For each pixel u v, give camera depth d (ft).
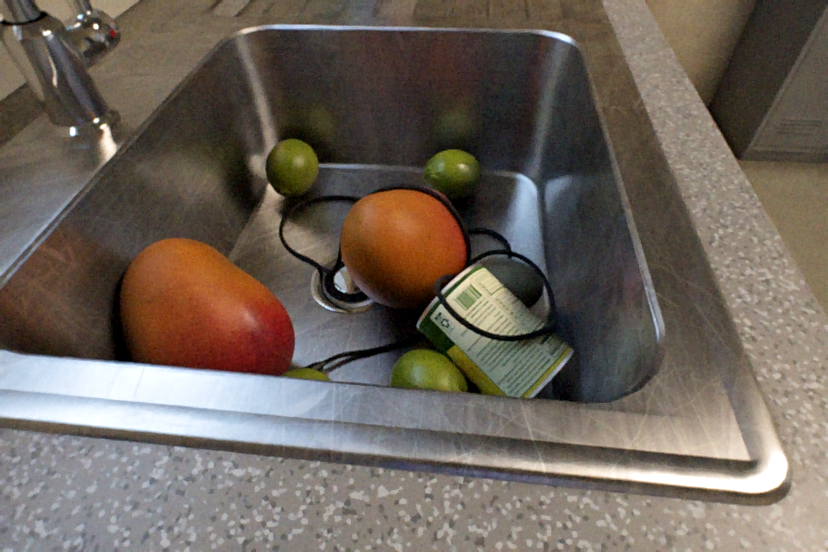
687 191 1.068
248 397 0.744
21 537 0.625
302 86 1.900
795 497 0.635
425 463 0.667
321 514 0.635
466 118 1.914
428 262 1.300
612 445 0.680
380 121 1.965
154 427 0.709
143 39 1.687
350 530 0.621
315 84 1.888
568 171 1.546
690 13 6.217
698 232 0.979
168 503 0.649
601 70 1.452
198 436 0.699
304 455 0.683
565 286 1.427
